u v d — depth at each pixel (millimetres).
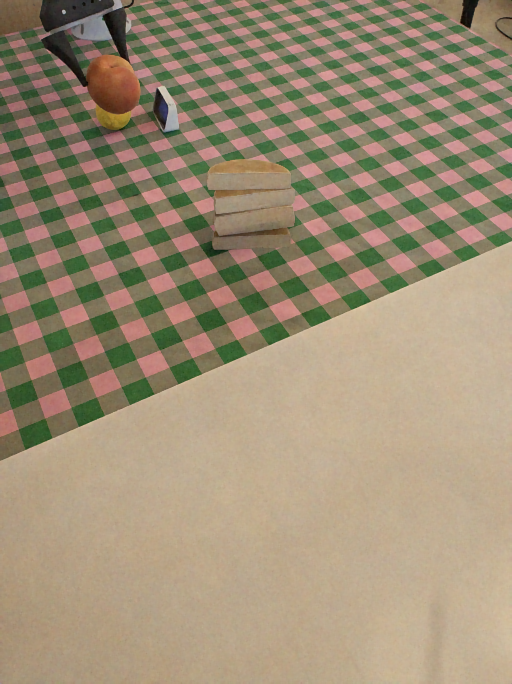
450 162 1274
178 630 594
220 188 1038
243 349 974
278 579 623
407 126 1360
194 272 1085
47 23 909
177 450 717
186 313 1024
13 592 619
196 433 731
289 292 1050
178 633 592
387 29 1653
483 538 646
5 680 570
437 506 669
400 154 1295
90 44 1630
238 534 653
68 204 1210
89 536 654
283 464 704
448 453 709
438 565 629
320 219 1168
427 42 1603
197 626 596
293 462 705
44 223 1175
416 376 778
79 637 592
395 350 804
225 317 1017
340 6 1747
